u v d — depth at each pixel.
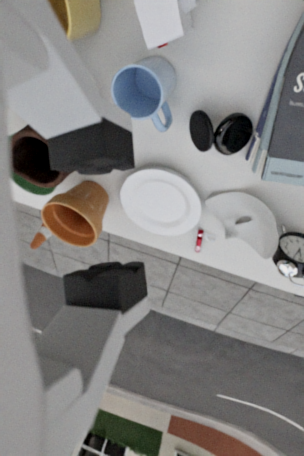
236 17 0.331
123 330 0.059
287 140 0.362
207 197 0.565
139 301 0.067
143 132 0.498
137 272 0.067
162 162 0.534
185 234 0.670
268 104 0.376
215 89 0.405
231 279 1.951
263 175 0.414
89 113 0.054
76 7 0.313
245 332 2.495
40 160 0.456
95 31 0.376
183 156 0.510
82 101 0.051
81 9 0.322
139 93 0.431
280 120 0.345
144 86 0.428
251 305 2.125
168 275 2.159
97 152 0.057
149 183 0.563
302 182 0.401
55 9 0.373
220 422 7.260
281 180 0.411
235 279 1.937
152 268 2.152
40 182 0.428
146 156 0.535
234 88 0.395
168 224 0.633
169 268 2.082
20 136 0.366
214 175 0.521
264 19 0.327
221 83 0.395
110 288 0.060
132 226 0.707
